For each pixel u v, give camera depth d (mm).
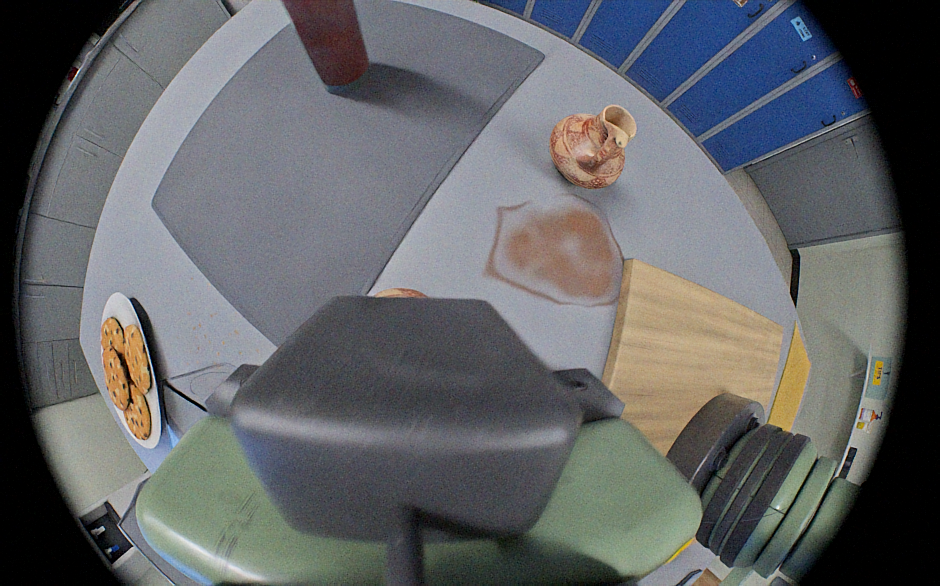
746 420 143
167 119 168
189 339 169
